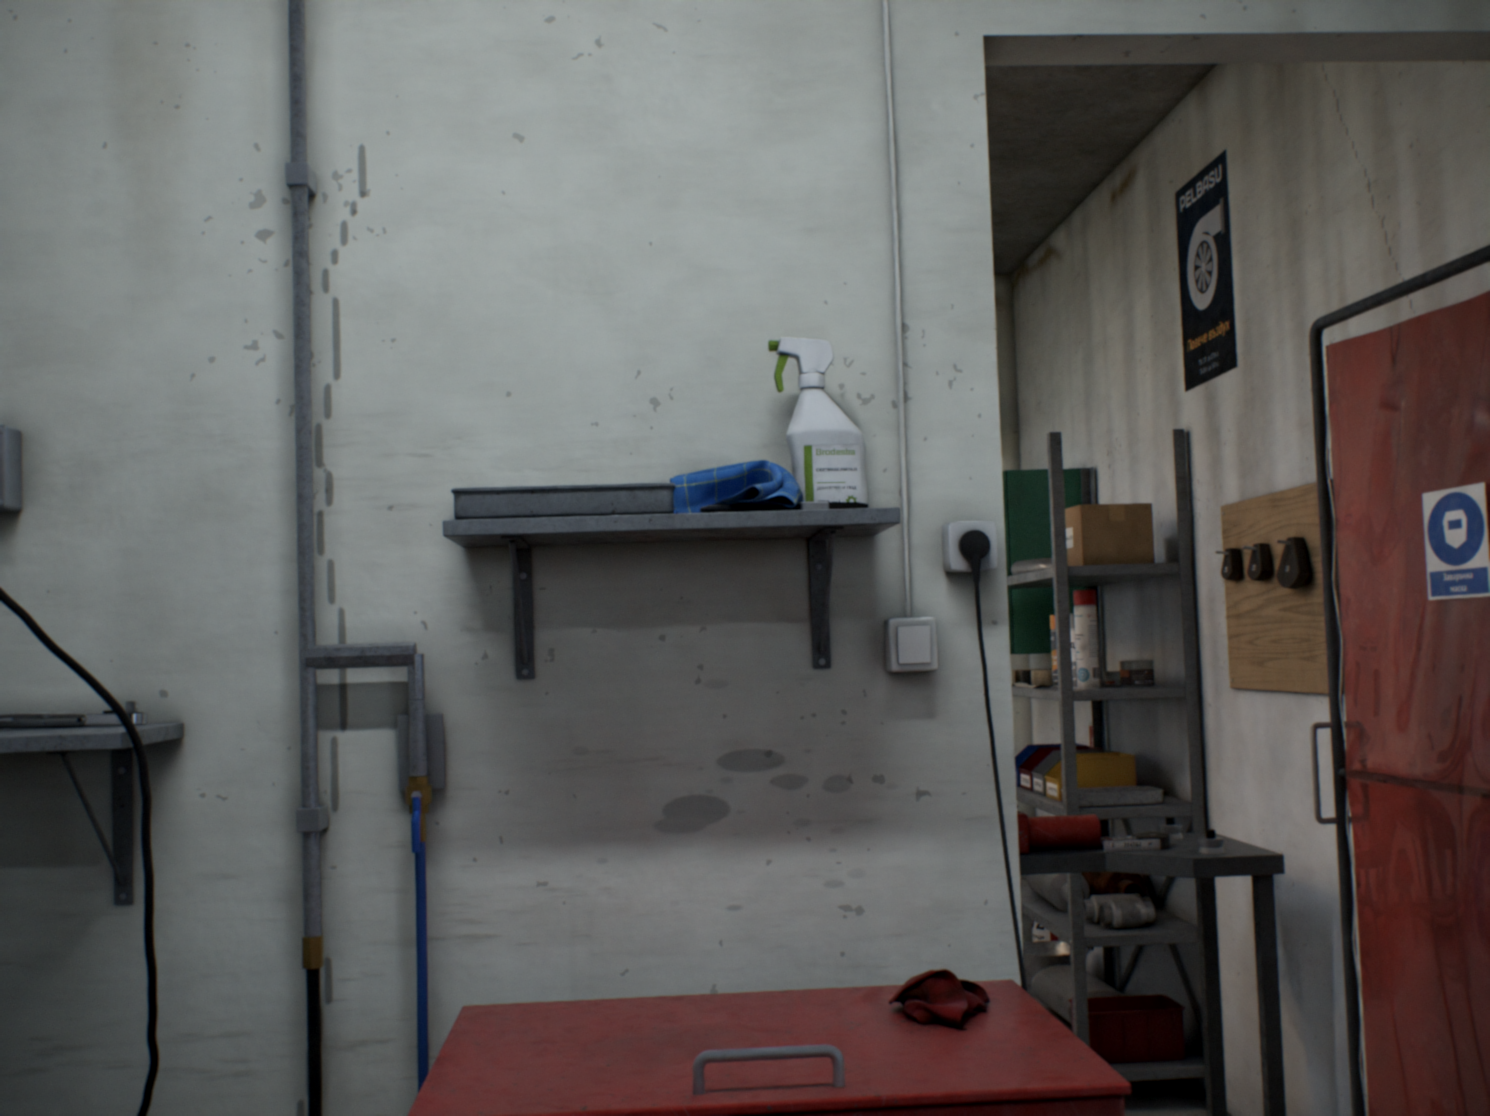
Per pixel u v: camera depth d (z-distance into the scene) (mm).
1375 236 3505
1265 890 3817
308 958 2080
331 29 2210
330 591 2162
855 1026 1860
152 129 2186
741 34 2247
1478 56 2422
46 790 2123
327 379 2180
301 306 2134
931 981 1908
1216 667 4555
